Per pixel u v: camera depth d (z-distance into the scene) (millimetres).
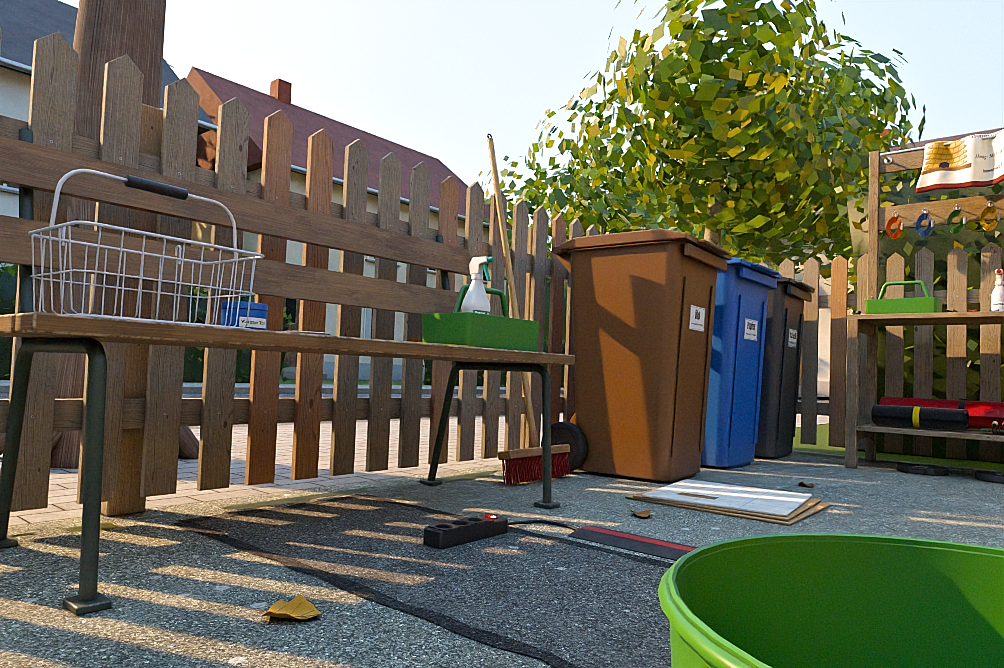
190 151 1697
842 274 3669
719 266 2647
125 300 1579
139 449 1661
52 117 1464
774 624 359
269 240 1866
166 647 892
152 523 1563
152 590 1110
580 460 2581
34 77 1439
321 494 1982
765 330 3357
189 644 904
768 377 3346
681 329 2440
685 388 2514
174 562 1268
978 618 353
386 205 2189
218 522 1593
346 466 2068
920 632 362
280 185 1892
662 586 277
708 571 332
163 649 886
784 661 358
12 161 1305
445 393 2216
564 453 2505
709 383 2914
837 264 3688
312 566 1273
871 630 366
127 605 1038
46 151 1357
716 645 214
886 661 364
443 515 1765
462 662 881
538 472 2352
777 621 359
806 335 3770
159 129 1696
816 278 3754
